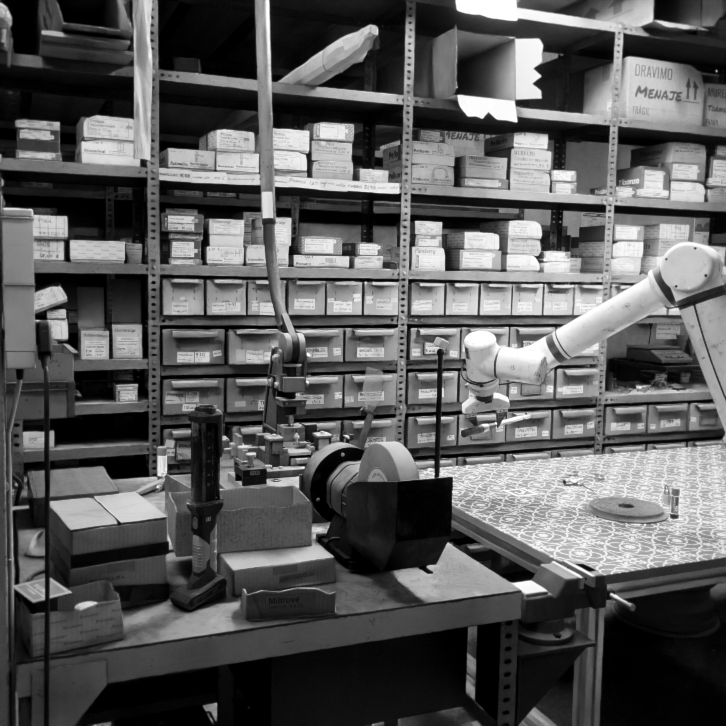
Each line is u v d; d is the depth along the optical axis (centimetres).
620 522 256.0
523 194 344.3
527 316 350.9
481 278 341.0
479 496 282.4
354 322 322.4
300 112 346.8
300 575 159.6
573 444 366.0
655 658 325.3
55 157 277.6
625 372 575.9
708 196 385.4
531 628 169.1
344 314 319.3
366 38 256.5
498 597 158.6
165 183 329.6
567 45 387.4
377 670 168.9
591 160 565.6
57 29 263.5
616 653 328.8
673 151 374.8
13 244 119.9
